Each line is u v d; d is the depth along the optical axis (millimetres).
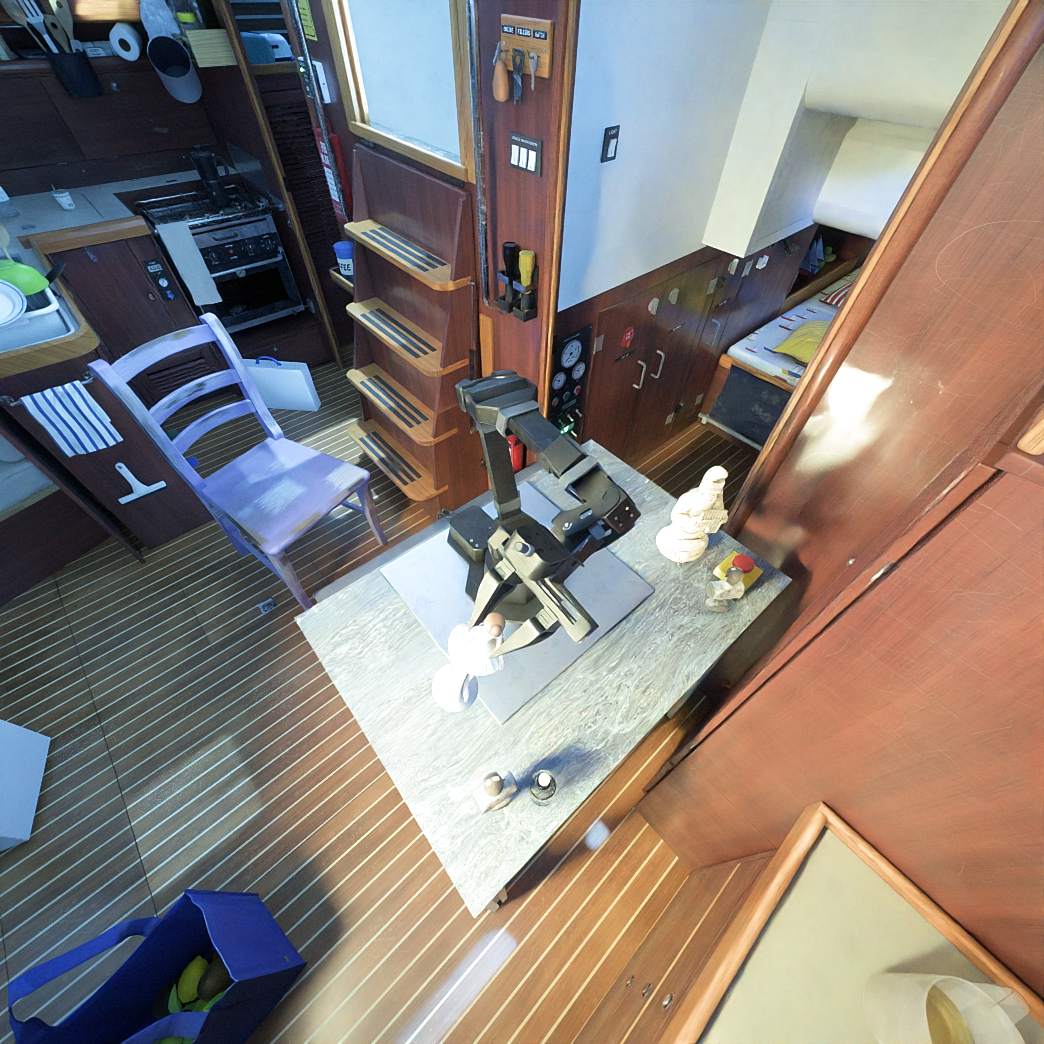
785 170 1497
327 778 1549
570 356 1592
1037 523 377
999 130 599
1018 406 519
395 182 1550
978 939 658
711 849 1202
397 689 861
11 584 1931
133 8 2228
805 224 1811
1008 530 393
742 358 2372
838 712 635
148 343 1483
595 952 1295
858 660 568
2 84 2123
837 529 1015
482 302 1557
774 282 2344
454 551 1050
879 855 710
